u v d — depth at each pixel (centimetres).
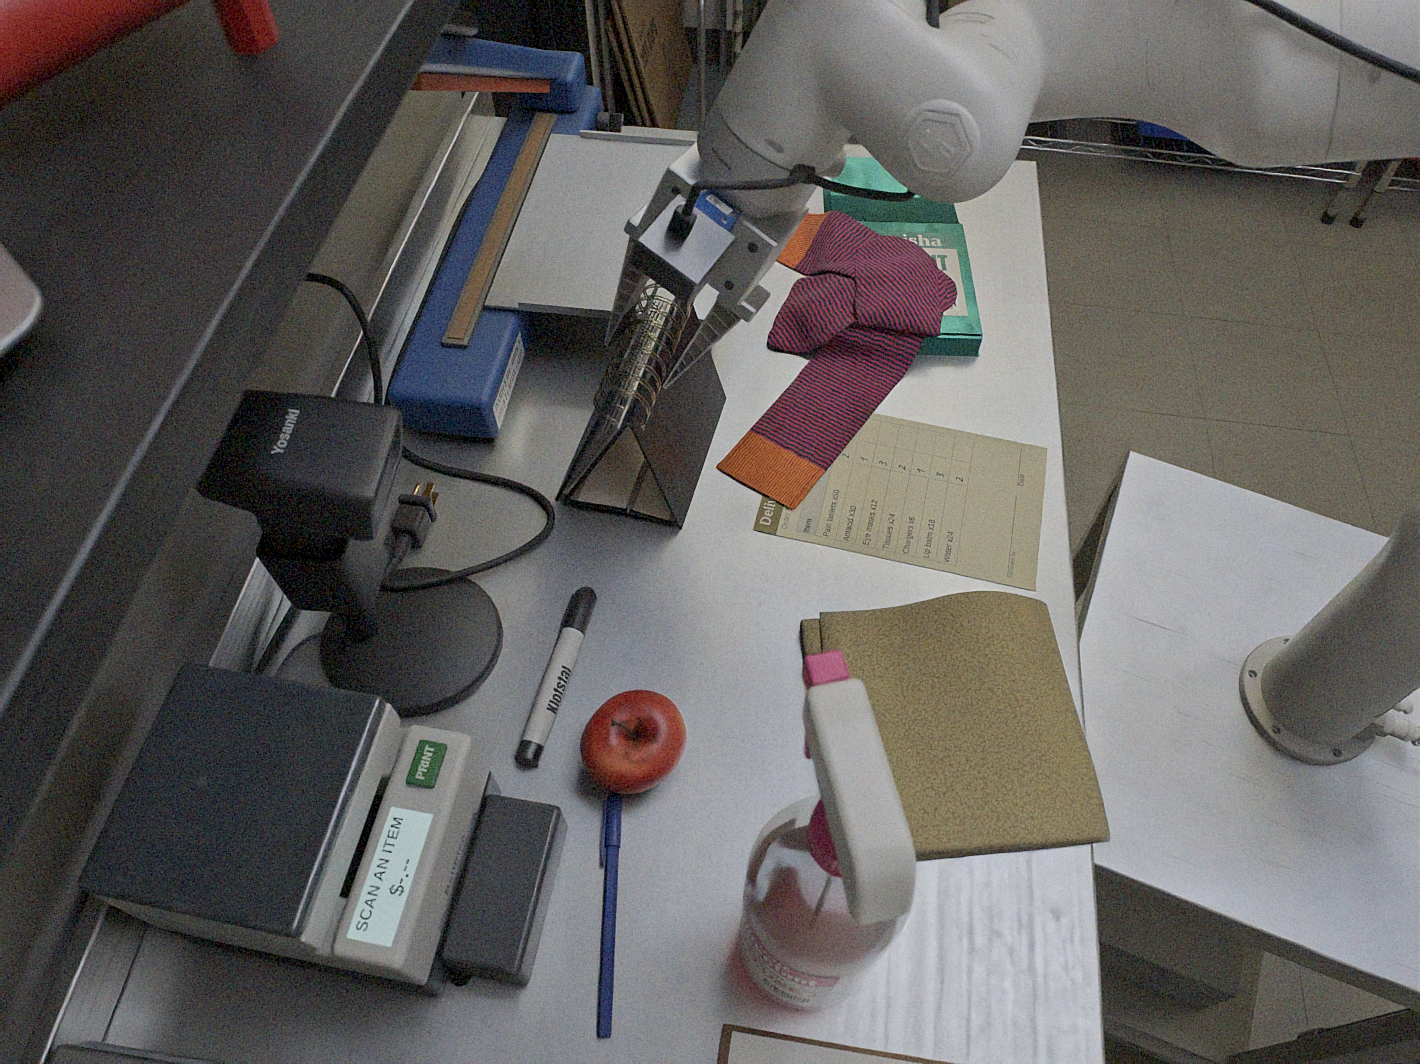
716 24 261.7
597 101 98.1
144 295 23.6
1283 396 202.5
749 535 74.8
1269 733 84.7
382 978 53.5
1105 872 80.0
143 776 49.8
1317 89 40.6
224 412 23.8
